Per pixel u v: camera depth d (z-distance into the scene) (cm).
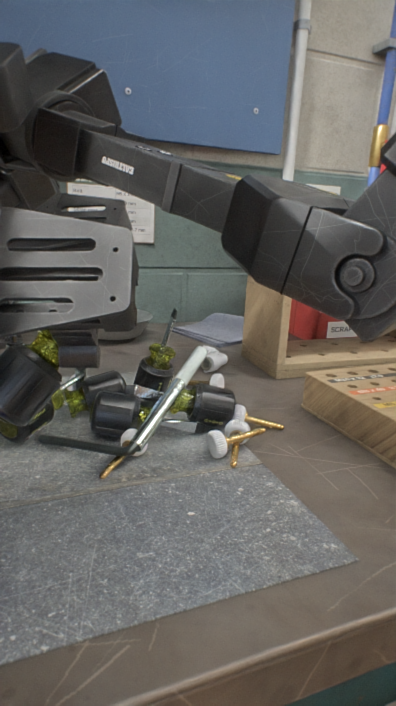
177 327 85.6
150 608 25.0
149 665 22.0
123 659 22.2
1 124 20.9
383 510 34.8
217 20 77.1
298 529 32.0
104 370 61.9
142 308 88.7
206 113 80.4
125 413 41.7
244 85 81.6
